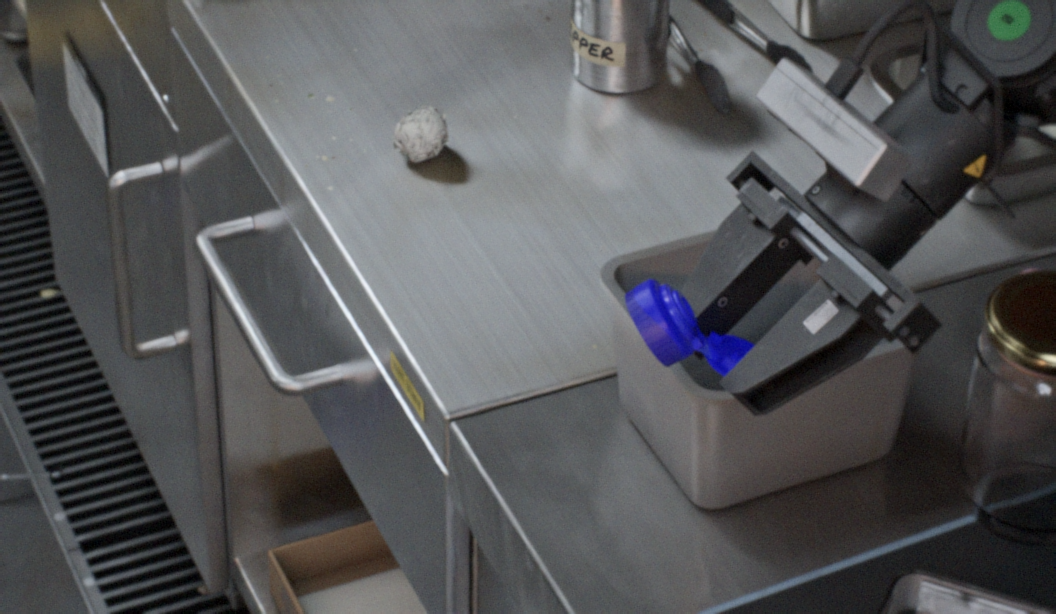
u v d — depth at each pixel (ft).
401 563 6.002
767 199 4.523
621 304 5.193
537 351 5.594
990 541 5.160
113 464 9.234
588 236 5.898
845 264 4.363
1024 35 4.336
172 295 7.533
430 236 5.890
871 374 5.145
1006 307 4.969
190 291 7.370
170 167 7.193
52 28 8.202
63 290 9.129
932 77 4.351
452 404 5.461
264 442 7.704
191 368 7.548
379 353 5.754
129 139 7.580
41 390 9.525
